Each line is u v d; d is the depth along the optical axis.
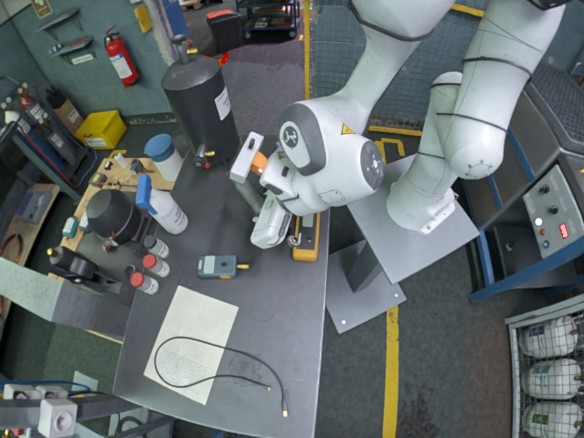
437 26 1.283
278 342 0.556
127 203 0.745
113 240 0.728
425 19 0.206
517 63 0.251
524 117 0.941
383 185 0.753
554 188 0.768
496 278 1.399
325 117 0.346
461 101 0.347
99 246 0.821
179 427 1.045
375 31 0.246
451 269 1.458
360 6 0.226
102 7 1.253
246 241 0.691
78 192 1.890
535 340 1.025
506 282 1.041
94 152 2.143
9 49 1.211
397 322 1.321
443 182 0.508
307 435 0.444
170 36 1.609
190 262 0.663
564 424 0.623
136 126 2.289
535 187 0.884
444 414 1.029
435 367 1.172
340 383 1.172
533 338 1.045
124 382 0.493
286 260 0.660
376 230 0.678
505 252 1.166
